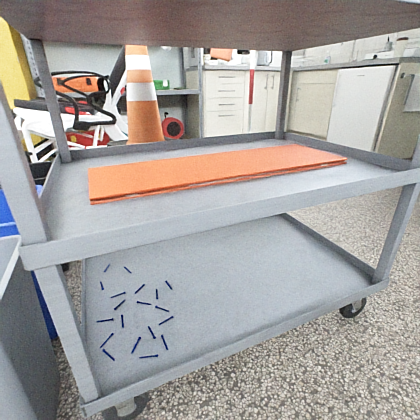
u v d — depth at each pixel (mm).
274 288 747
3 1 360
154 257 890
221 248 934
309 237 992
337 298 708
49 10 401
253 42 718
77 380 428
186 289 749
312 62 3330
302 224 1036
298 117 3263
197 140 928
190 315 663
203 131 2997
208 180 567
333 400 629
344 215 1507
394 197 1737
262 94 3073
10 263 457
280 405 620
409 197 621
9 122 262
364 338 779
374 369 695
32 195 294
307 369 696
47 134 1631
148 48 2920
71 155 786
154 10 404
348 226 1391
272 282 770
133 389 484
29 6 381
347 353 736
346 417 597
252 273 808
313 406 617
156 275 805
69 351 399
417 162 592
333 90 2724
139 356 563
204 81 2747
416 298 922
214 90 2828
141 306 692
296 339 779
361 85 2407
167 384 666
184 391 650
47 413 542
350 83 2503
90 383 442
